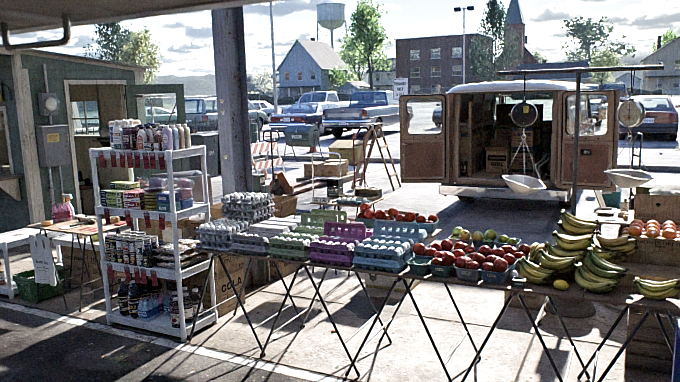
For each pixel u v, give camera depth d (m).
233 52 4.976
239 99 5.085
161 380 3.662
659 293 2.781
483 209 8.574
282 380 3.621
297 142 14.534
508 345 4.016
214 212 5.924
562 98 7.253
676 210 4.819
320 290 5.265
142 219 4.947
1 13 0.994
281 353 4.004
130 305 4.454
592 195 9.401
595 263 2.998
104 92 8.853
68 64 7.418
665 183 10.318
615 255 3.078
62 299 5.216
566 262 3.013
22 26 1.156
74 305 5.054
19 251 6.954
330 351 4.012
